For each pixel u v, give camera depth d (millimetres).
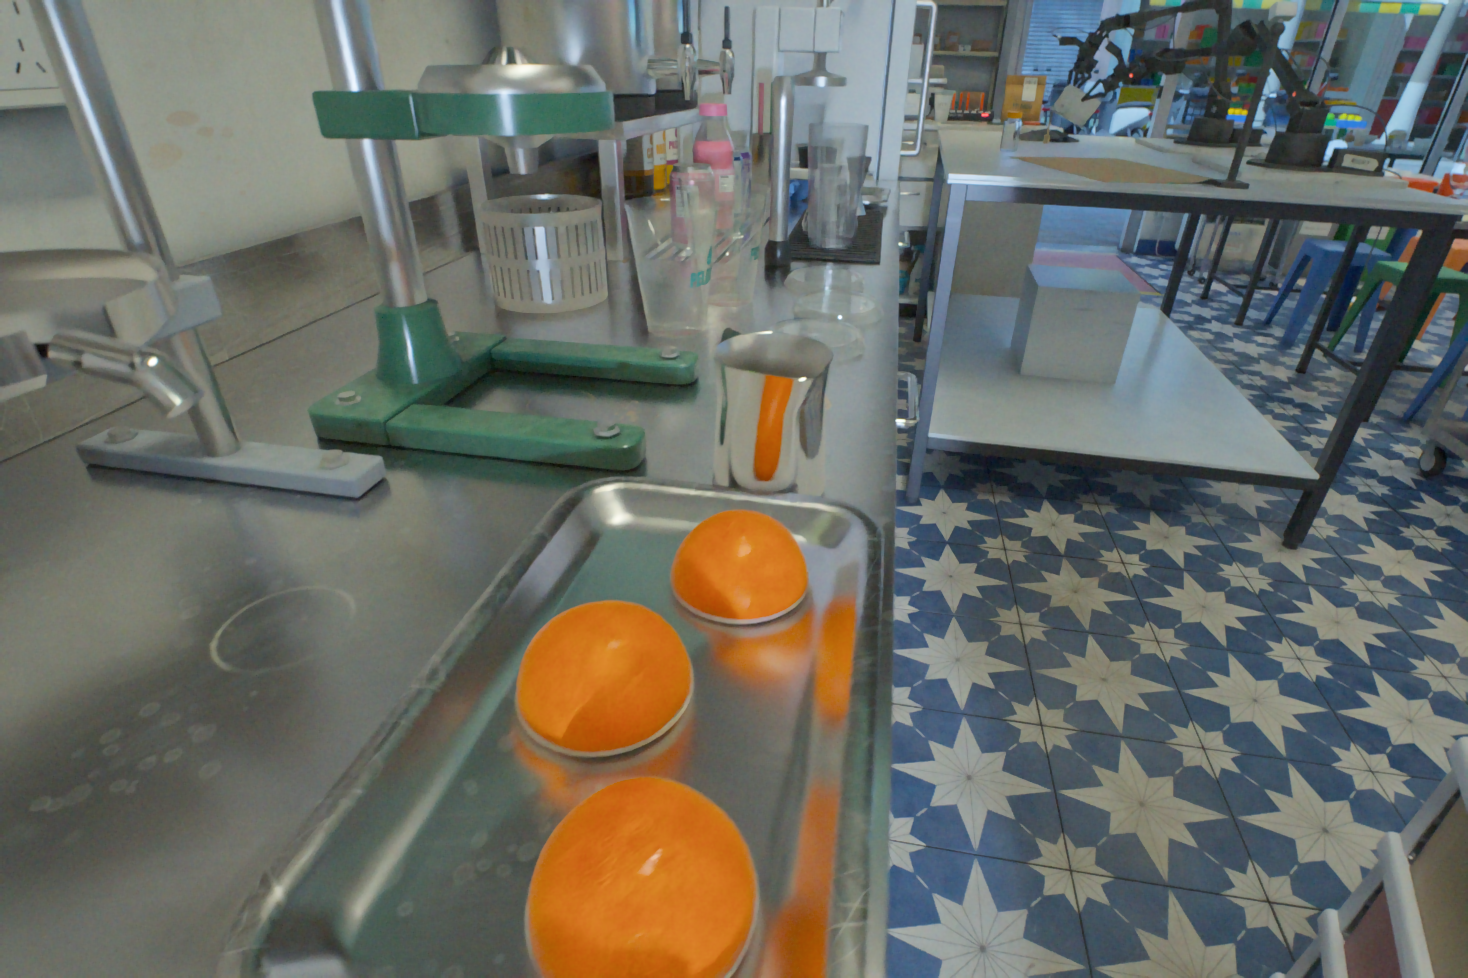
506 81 410
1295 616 1665
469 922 226
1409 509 2090
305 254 731
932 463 2296
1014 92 3243
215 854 244
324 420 506
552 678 282
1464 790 674
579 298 794
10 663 319
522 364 628
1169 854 1149
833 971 200
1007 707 1419
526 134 420
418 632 344
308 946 212
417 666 324
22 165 494
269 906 212
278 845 248
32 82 469
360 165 488
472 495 453
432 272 936
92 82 353
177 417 547
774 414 407
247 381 611
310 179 758
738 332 462
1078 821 1201
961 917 1061
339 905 226
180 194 616
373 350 679
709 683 317
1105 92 2215
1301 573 1811
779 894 236
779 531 366
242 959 199
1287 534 1903
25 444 496
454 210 980
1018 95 3237
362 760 258
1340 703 1431
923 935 1038
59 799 260
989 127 3082
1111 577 1789
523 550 373
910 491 2068
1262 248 3443
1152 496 2136
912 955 1014
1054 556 1864
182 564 386
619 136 912
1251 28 1826
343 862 234
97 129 361
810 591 374
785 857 247
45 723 290
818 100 1733
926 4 1610
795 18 1501
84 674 315
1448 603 1710
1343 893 1090
